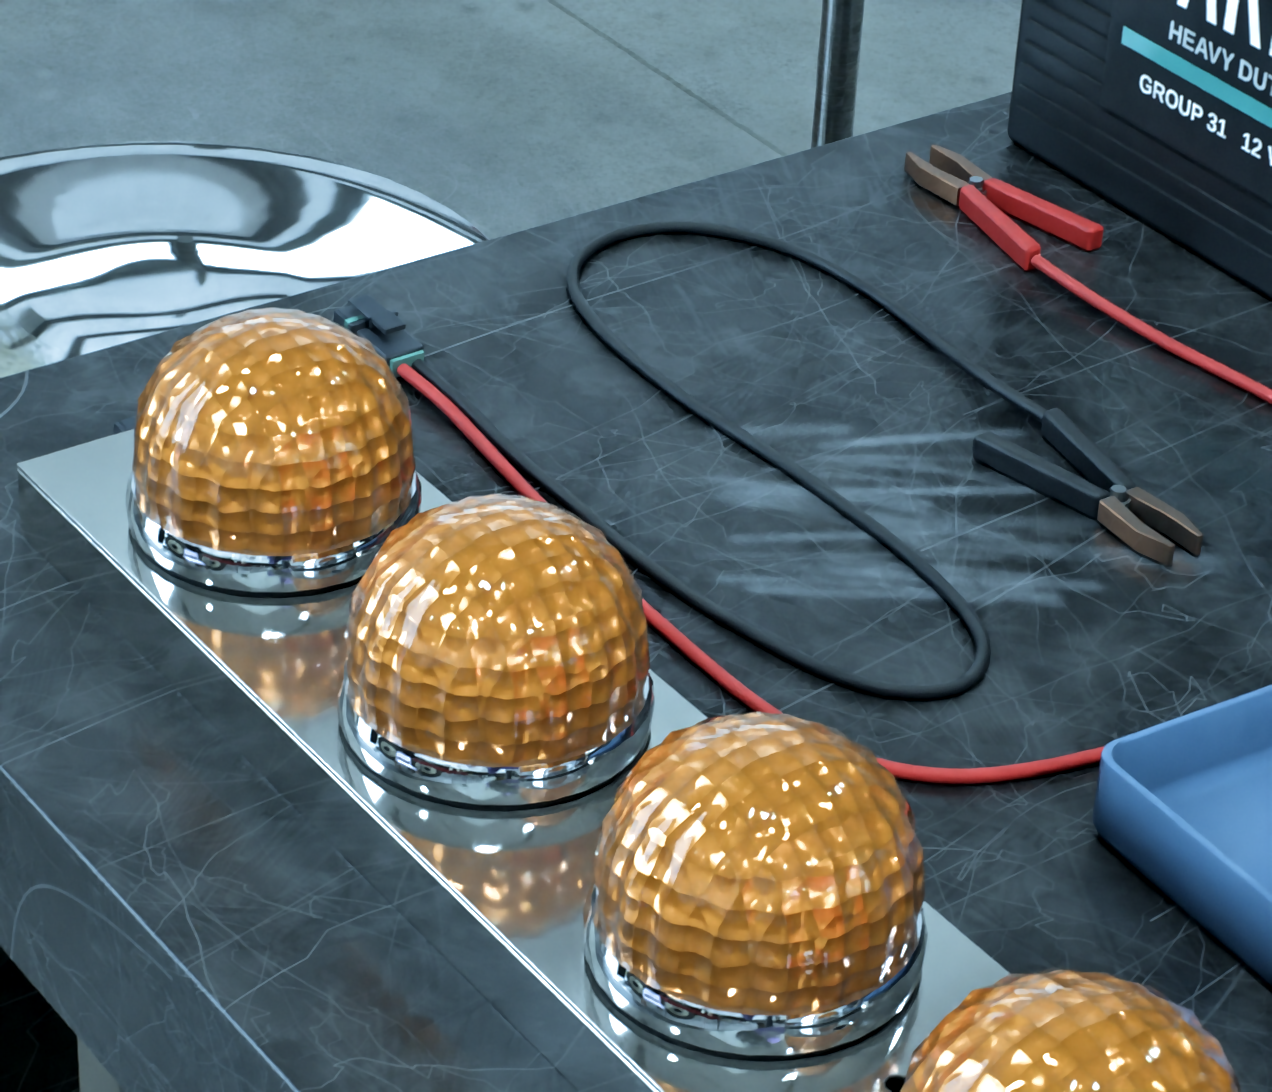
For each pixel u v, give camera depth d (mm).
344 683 1107
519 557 1073
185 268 1720
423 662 1068
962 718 1182
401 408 1182
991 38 3762
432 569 1073
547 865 1063
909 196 1481
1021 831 1134
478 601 1065
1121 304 1415
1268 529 1286
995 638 1221
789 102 3619
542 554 1075
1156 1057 903
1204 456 1324
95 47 3646
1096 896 1109
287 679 1134
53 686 1173
